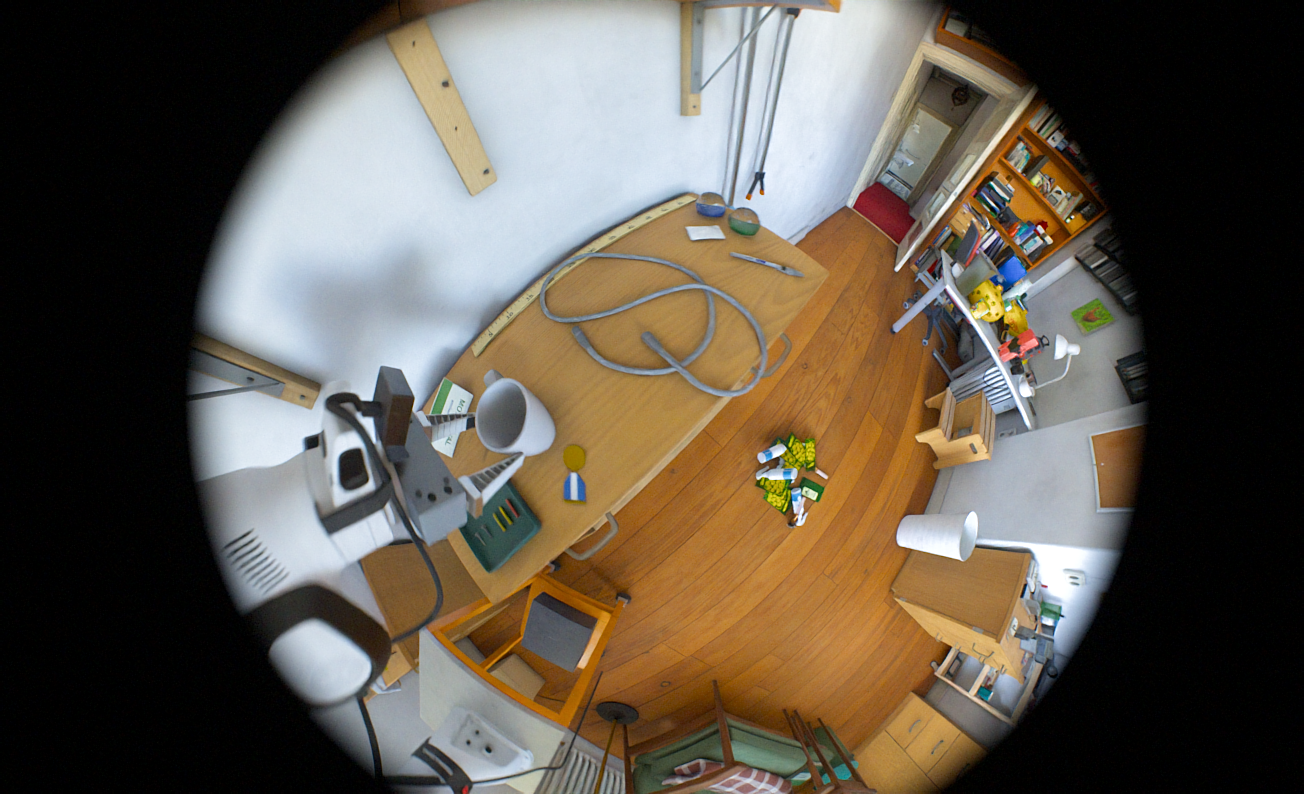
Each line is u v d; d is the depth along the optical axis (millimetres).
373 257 132
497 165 196
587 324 392
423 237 187
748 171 597
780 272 425
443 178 147
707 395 353
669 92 231
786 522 997
